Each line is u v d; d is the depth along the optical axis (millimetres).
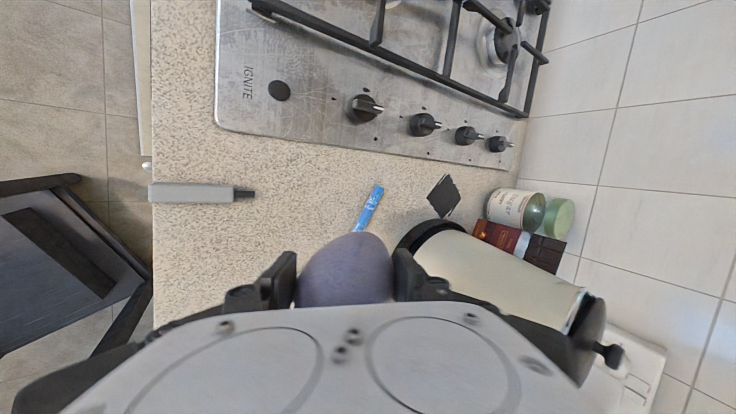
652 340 350
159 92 183
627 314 373
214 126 206
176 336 57
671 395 334
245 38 202
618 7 392
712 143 311
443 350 52
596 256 406
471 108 384
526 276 246
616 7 394
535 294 227
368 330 58
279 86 218
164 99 185
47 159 704
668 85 344
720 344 302
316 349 51
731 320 296
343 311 68
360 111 251
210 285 225
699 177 319
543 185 478
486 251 295
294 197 255
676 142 337
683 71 333
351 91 264
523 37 430
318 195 270
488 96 372
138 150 808
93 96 732
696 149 322
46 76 677
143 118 790
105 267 710
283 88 220
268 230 246
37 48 660
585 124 424
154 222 195
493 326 64
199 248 215
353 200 297
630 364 342
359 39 239
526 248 378
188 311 219
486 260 279
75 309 622
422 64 313
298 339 54
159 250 200
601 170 404
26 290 571
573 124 439
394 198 334
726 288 300
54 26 670
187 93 192
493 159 446
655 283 349
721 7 309
